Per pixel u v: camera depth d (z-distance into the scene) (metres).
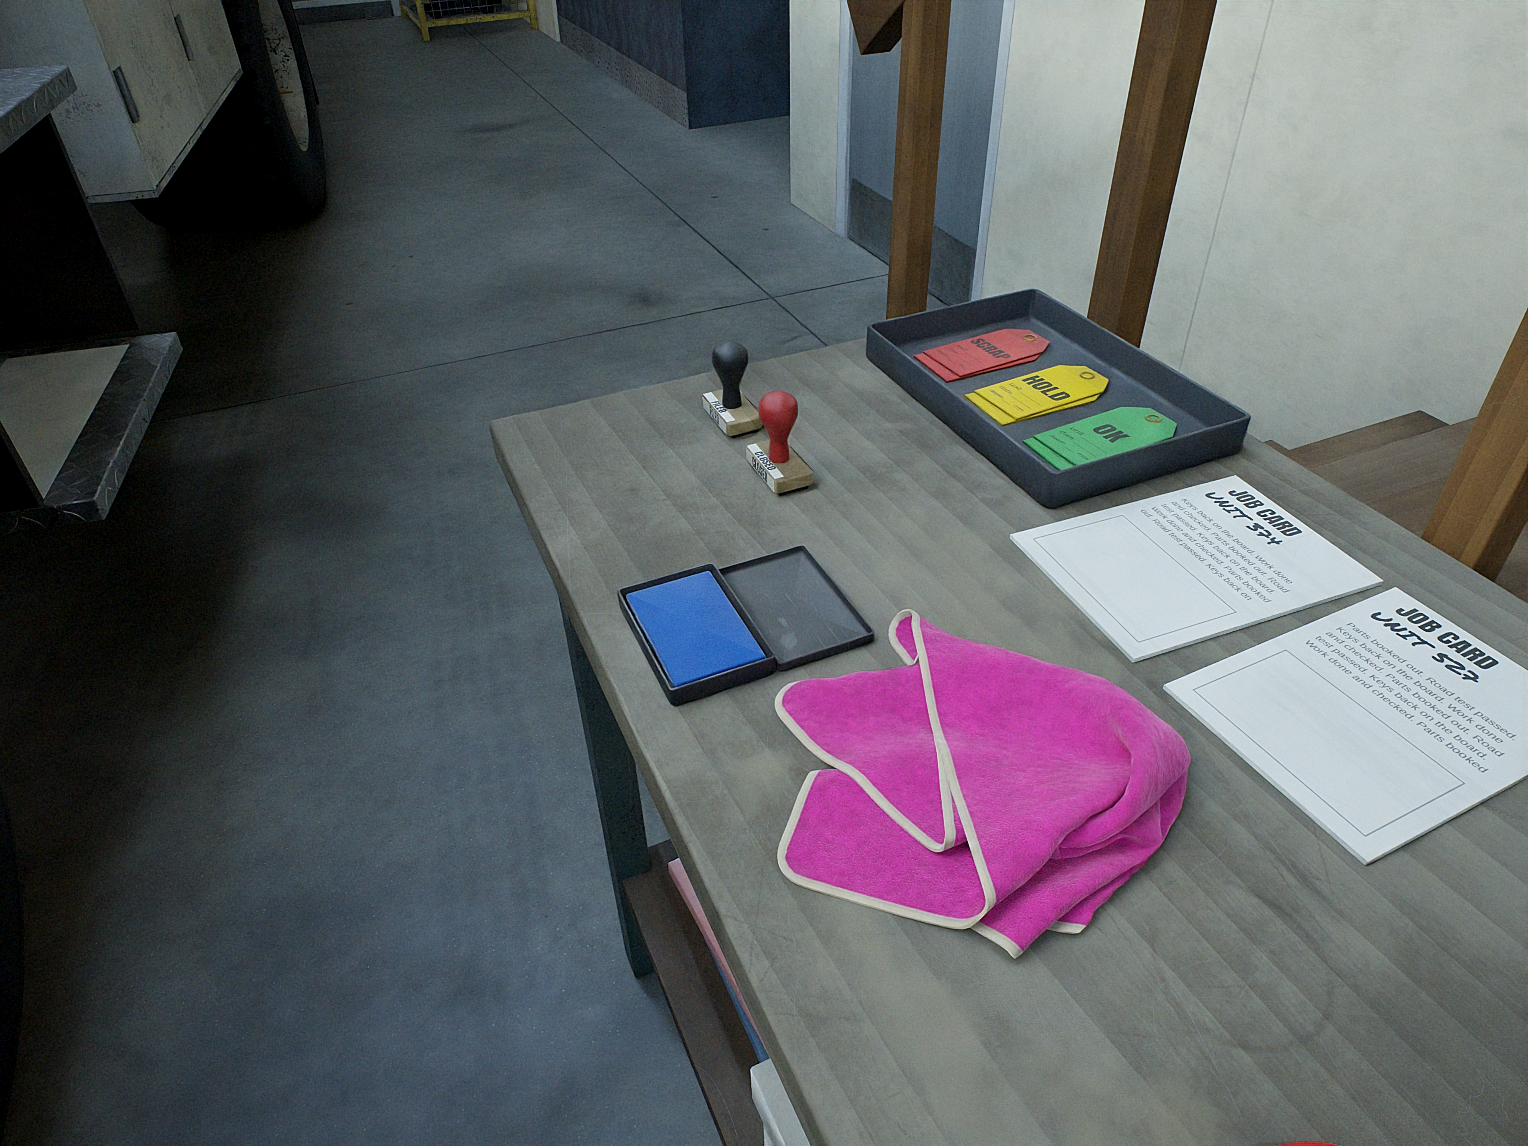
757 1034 1.096
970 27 2.699
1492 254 1.629
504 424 0.918
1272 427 2.121
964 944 0.502
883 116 3.210
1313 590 0.704
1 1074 1.236
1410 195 1.725
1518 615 0.685
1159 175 0.930
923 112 1.241
